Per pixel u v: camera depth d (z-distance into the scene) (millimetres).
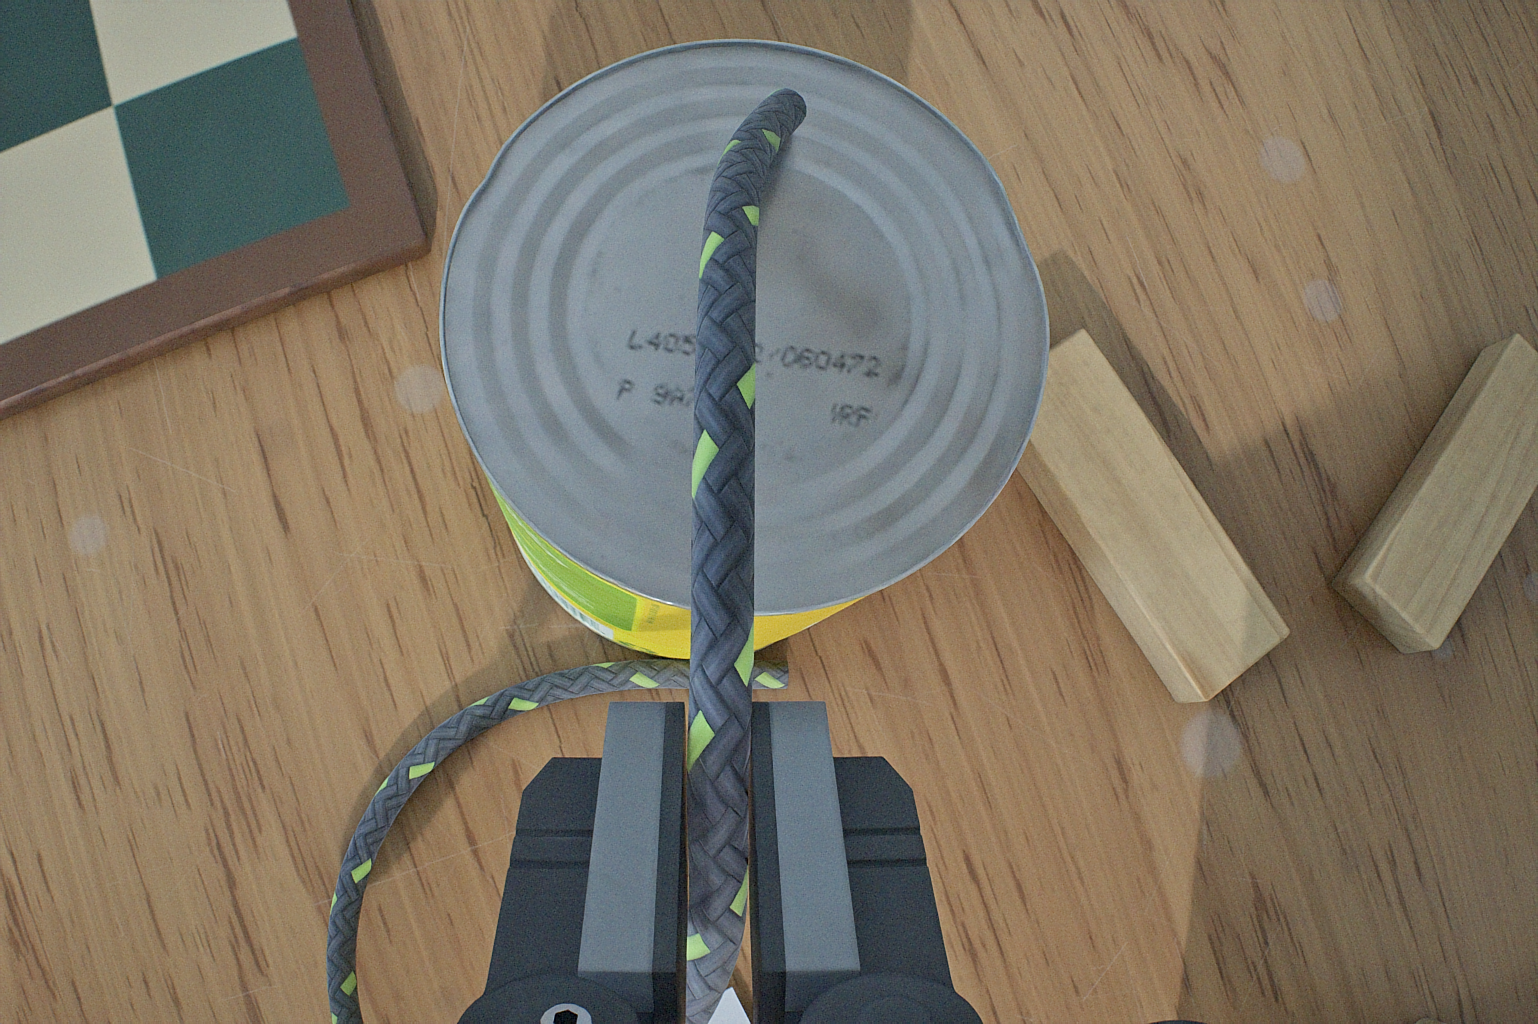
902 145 171
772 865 98
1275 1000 260
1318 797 268
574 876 102
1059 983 256
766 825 103
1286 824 267
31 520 246
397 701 250
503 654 254
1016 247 171
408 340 261
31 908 234
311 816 245
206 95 255
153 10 256
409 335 261
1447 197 296
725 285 123
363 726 249
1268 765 268
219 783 243
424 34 272
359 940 242
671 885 96
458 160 268
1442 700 275
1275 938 263
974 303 169
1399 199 294
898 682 262
